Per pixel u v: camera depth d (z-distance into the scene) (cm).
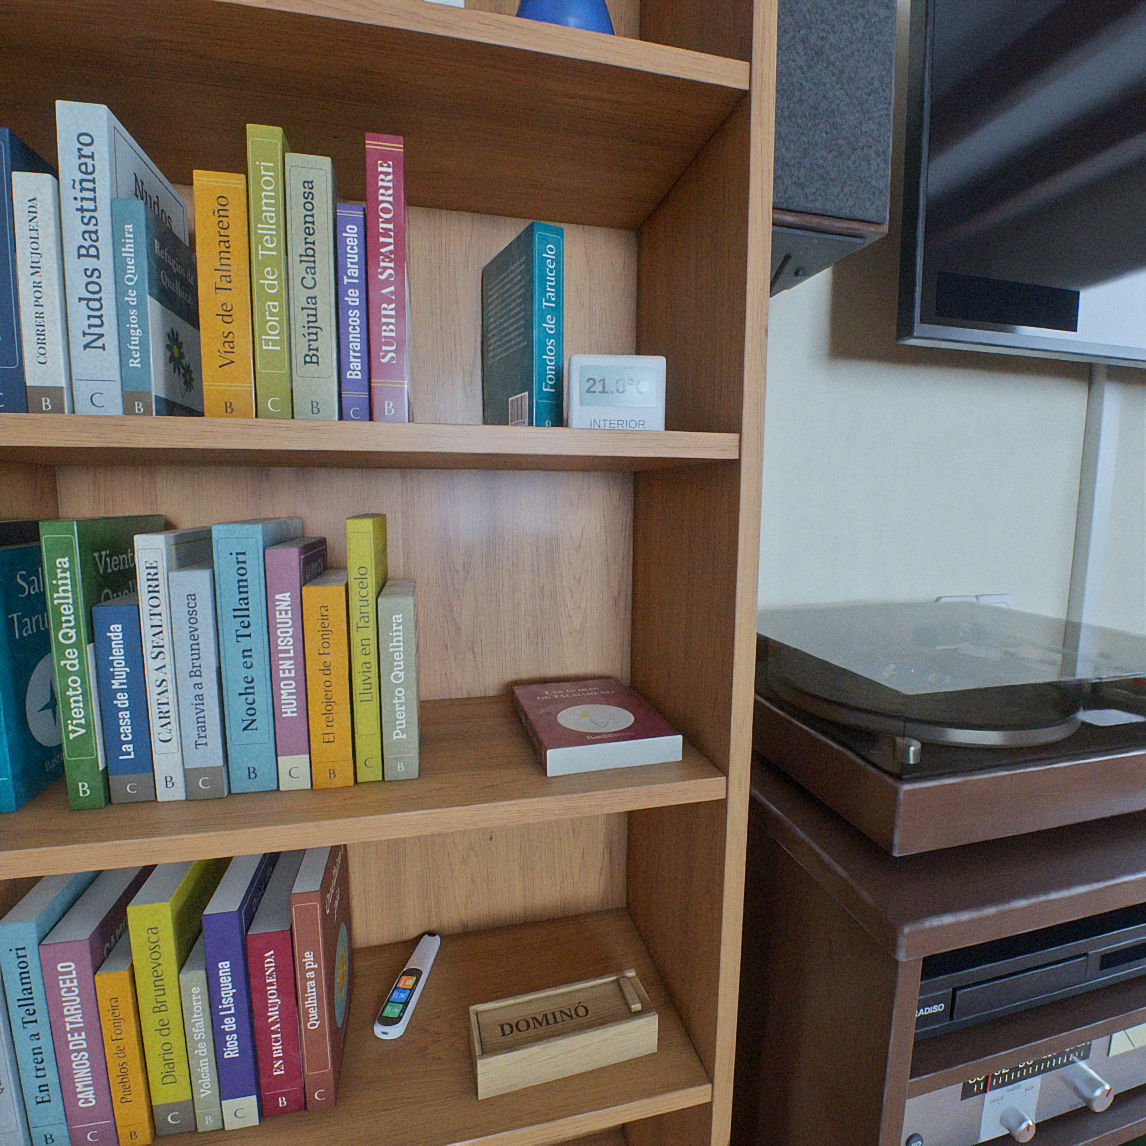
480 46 43.5
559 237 59.1
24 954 48.4
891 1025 43.5
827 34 56.6
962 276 68.6
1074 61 69.1
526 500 75.6
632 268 75.3
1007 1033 49.0
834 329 85.1
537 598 77.4
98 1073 50.6
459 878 79.4
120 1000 50.1
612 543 78.9
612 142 55.7
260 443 42.7
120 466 64.6
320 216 46.8
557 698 68.7
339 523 70.7
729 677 54.3
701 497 59.1
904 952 41.2
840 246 63.4
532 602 77.3
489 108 50.8
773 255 66.1
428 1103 56.9
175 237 49.9
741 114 49.5
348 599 52.7
